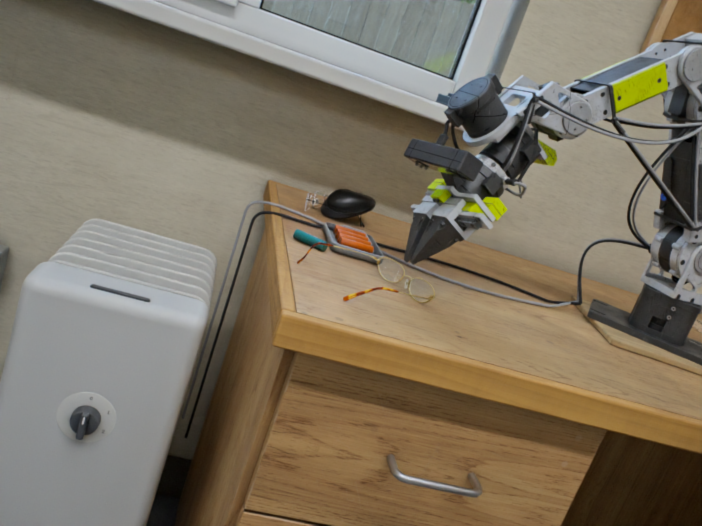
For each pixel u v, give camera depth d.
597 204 1.438
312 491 0.752
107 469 0.931
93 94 1.226
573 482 0.801
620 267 1.493
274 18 1.233
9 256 1.293
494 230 1.422
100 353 0.878
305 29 1.247
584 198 1.429
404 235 1.244
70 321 0.859
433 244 0.844
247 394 0.896
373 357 0.689
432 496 0.778
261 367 0.841
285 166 1.317
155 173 1.285
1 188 1.253
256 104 1.273
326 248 0.940
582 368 0.828
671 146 0.940
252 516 0.751
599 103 0.874
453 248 1.287
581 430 0.780
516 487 0.791
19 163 1.244
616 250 1.478
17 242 1.287
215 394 1.355
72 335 0.865
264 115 1.281
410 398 0.733
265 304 0.978
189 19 1.062
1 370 1.360
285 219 1.044
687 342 1.093
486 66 1.316
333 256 0.931
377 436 0.742
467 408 0.748
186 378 0.911
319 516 0.764
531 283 1.222
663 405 0.797
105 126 1.246
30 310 0.847
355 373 0.714
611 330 1.035
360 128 1.315
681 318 1.039
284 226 0.999
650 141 0.851
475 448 0.766
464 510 0.791
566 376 0.777
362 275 0.889
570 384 0.754
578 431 0.779
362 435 0.739
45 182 1.261
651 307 1.052
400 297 0.852
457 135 1.347
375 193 1.360
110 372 0.888
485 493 0.787
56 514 0.941
